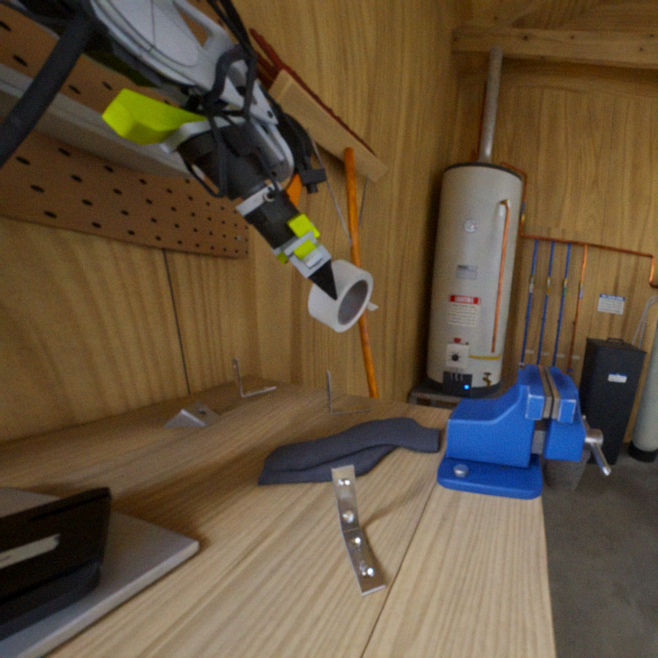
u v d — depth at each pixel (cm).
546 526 145.1
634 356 187.8
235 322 55.8
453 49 160.8
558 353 232.2
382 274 129.3
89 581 17.1
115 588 17.4
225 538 21.9
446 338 180.2
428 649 16.6
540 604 20.5
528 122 195.7
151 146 31.2
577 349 230.3
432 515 29.6
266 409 46.0
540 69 185.5
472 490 33.8
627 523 148.4
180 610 17.2
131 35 19.5
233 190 27.2
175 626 16.5
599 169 199.8
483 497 33.5
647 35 151.3
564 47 155.9
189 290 45.3
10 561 18.2
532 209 211.3
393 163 118.0
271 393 52.6
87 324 35.3
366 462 35.7
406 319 169.0
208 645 15.7
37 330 32.6
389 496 31.5
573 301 222.4
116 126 22.4
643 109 186.0
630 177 199.0
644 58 153.9
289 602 18.0
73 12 17.9
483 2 147.9
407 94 115.8
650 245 209.4
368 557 22.6
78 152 32.8
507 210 158.7
